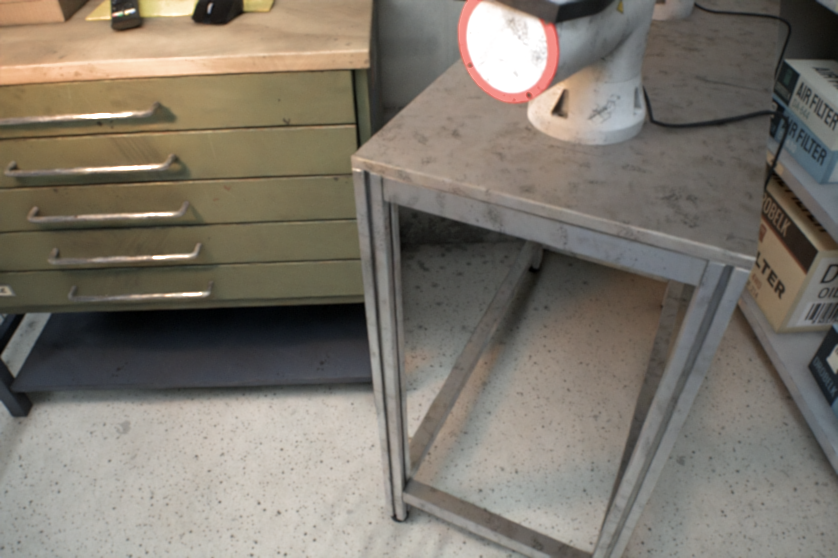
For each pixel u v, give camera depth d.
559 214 0.655
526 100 0.611
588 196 0.666
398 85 1.656
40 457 1.428
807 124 1.395
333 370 1.483
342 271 1.223
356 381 1.477
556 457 1.420
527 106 0.830
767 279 1.567
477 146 0.750
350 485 1.373
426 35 1.570
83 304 1.270
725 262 0.601
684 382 0.727
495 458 1.421
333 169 1.070
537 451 1.433
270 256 1.191
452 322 1.753
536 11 0.550
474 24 0.605
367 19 1.036
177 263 1.193
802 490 1.340
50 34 1.022
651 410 0.781
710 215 0.638
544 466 1.403
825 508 1.306
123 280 1.216
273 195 1.100
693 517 1.301
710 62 0.943
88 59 0.930
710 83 0.884
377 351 0.954
